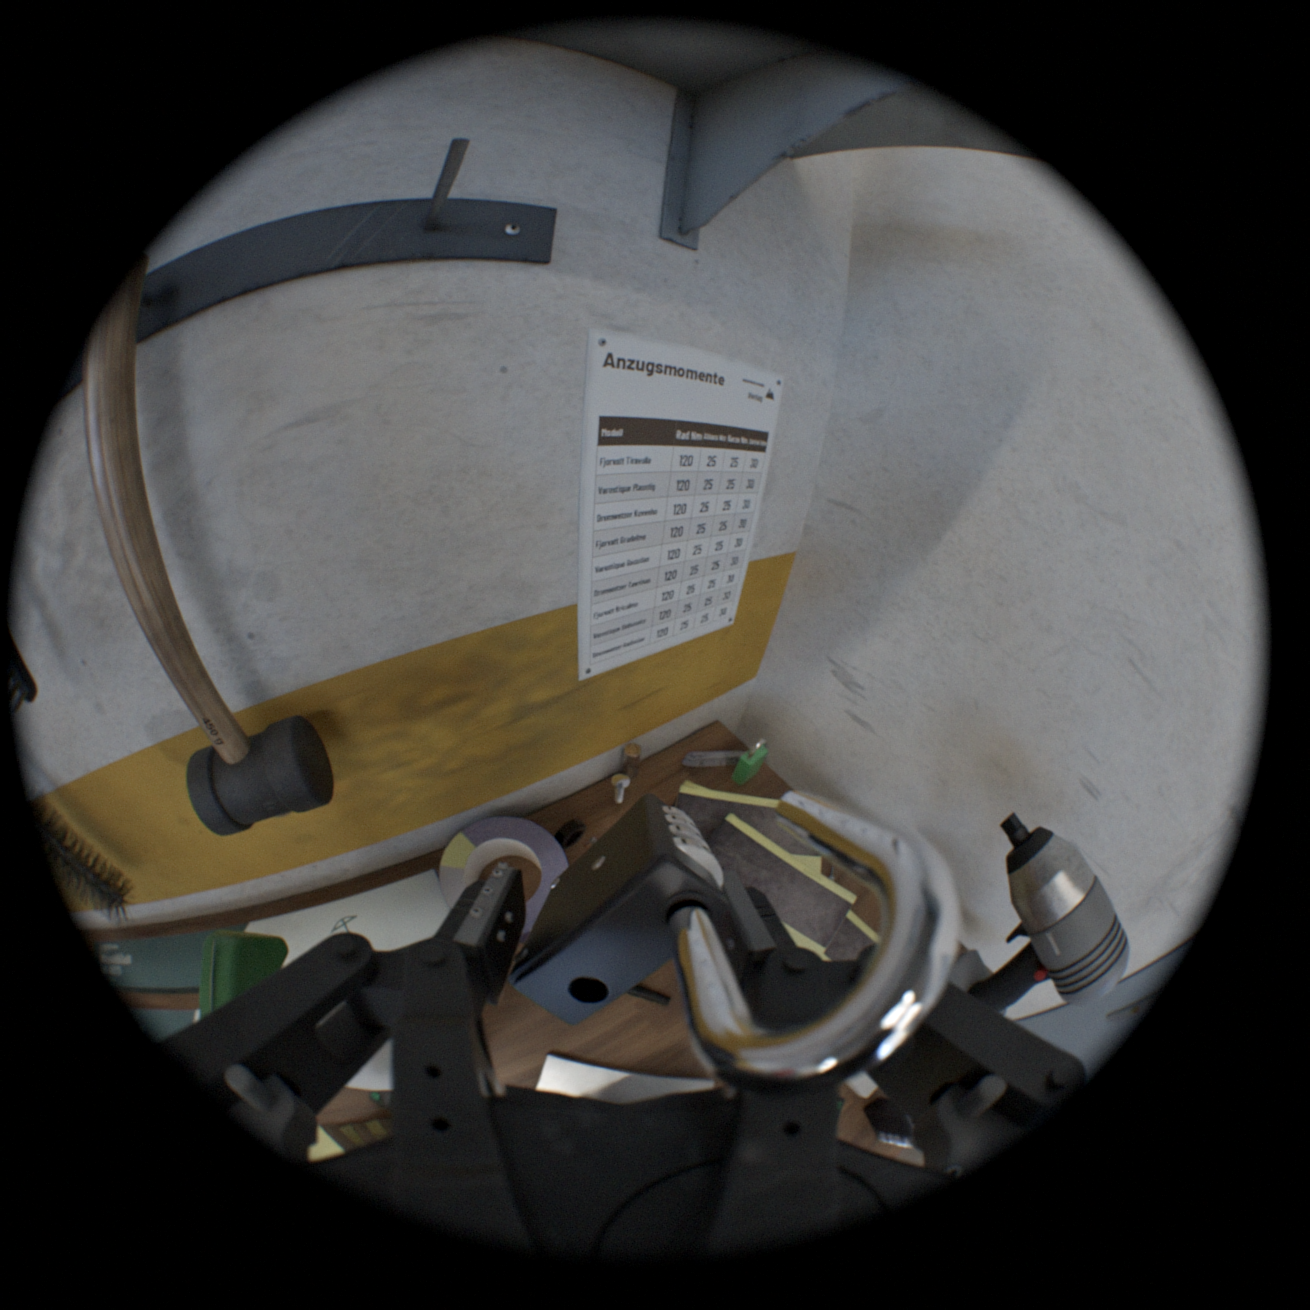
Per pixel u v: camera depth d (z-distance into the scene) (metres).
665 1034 0.214
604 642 0.330
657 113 0.070
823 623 0.440
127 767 0.084
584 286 0.155
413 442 0.162
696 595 0.369
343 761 0.229
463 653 0.255
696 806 0.369
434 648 0.238
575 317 0.167
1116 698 0.145
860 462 0.332
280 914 0.214
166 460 0.067
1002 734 0.263
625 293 0.170
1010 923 0.230
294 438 0.118
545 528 0.242
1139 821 0.102
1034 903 0.117
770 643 0.525
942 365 0.212
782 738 0.551
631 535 0.284
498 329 0.149
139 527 0.052
